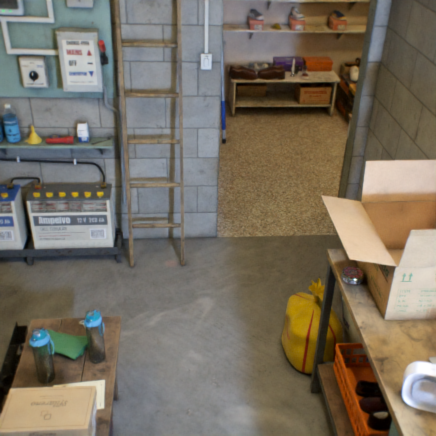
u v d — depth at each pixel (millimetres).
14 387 2467
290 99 6323
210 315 3511
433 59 2930
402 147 3320
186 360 3195
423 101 3044
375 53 3622
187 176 3953
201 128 3778
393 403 1889
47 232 3787
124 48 3473
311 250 4129
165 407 2925
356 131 3886
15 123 3564
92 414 2138
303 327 3016
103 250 3867
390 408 1890
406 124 3261
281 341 3344
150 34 3444
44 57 3405
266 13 6128
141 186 3679
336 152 5524
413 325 2205
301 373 3144
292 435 2812
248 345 3307
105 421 2332
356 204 2437
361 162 4013
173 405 2937
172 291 3692
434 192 2488
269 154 5444
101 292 3663
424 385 1820
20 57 3381
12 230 3757
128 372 3112
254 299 3651
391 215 2519
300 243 4200
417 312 2211
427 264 2086
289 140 5727
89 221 3770
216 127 3784
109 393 2450
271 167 5217
